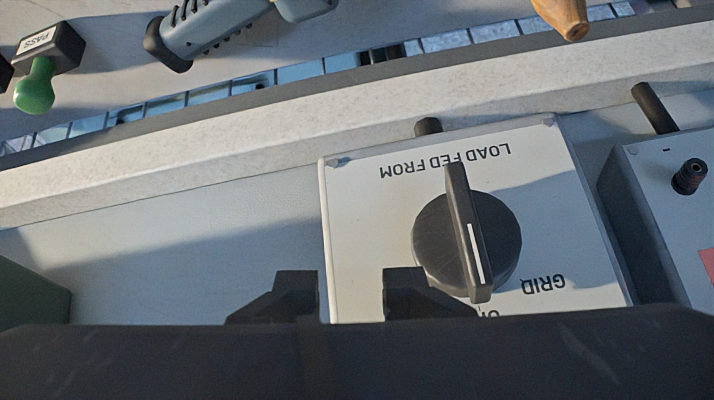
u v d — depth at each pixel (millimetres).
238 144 347
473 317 124
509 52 384
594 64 325
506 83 330
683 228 242
